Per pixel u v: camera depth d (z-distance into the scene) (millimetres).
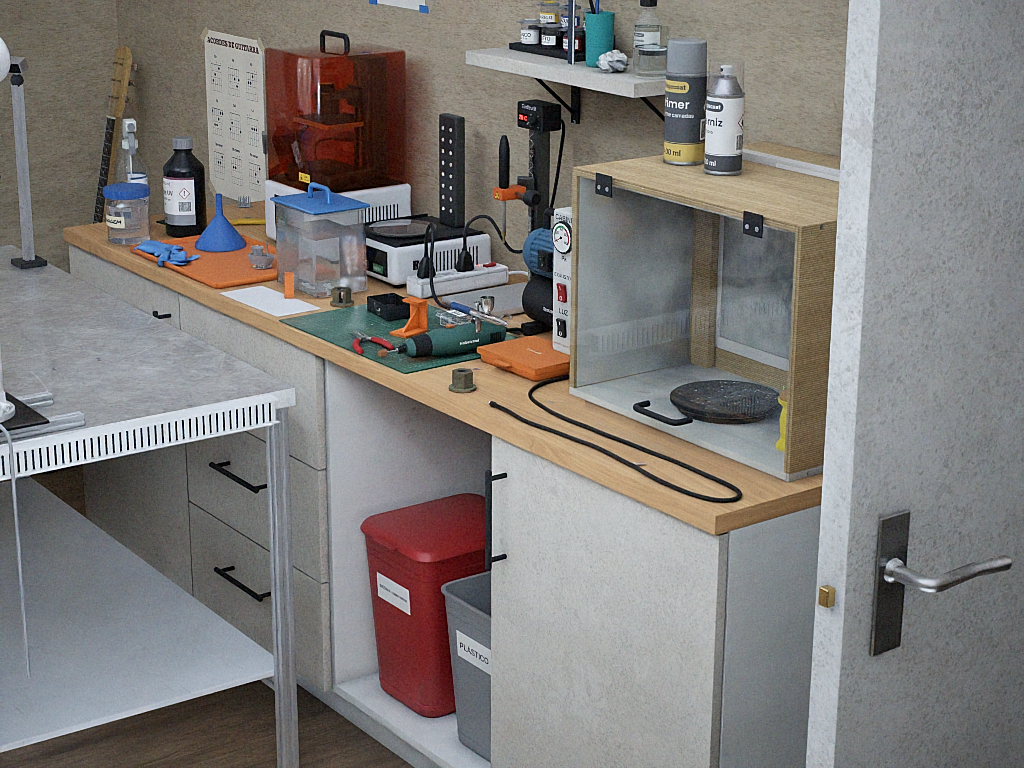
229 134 4934
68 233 4365
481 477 3851
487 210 4068
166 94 5188
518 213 3980
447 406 3207
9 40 5187
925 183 1841
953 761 2099
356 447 3652
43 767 3638
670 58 3089
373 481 3695
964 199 1881
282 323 3628
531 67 3526
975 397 1966
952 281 1900
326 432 3617
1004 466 2023
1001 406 1995
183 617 3745
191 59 5036
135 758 3675
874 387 1870
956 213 1879
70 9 5268
